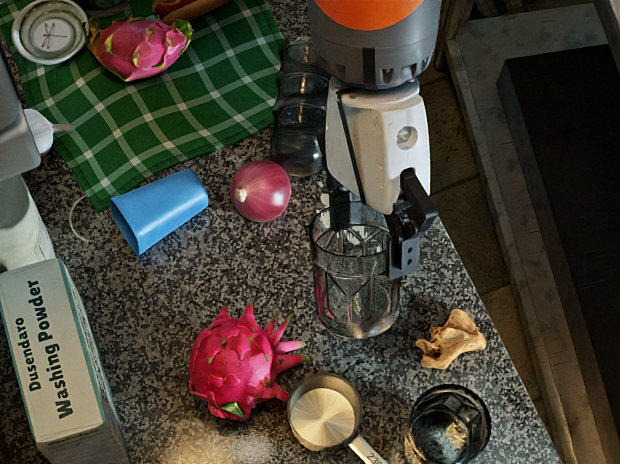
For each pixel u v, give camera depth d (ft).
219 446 4.052
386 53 2.884
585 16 7.682
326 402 4.119
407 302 4.277
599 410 6.532
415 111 3.034
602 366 6.433
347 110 3.114
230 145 4.486
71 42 4.592
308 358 4.129
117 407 4.089
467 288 4.306
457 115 7.915
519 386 4.173
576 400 6.695
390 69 2.929
